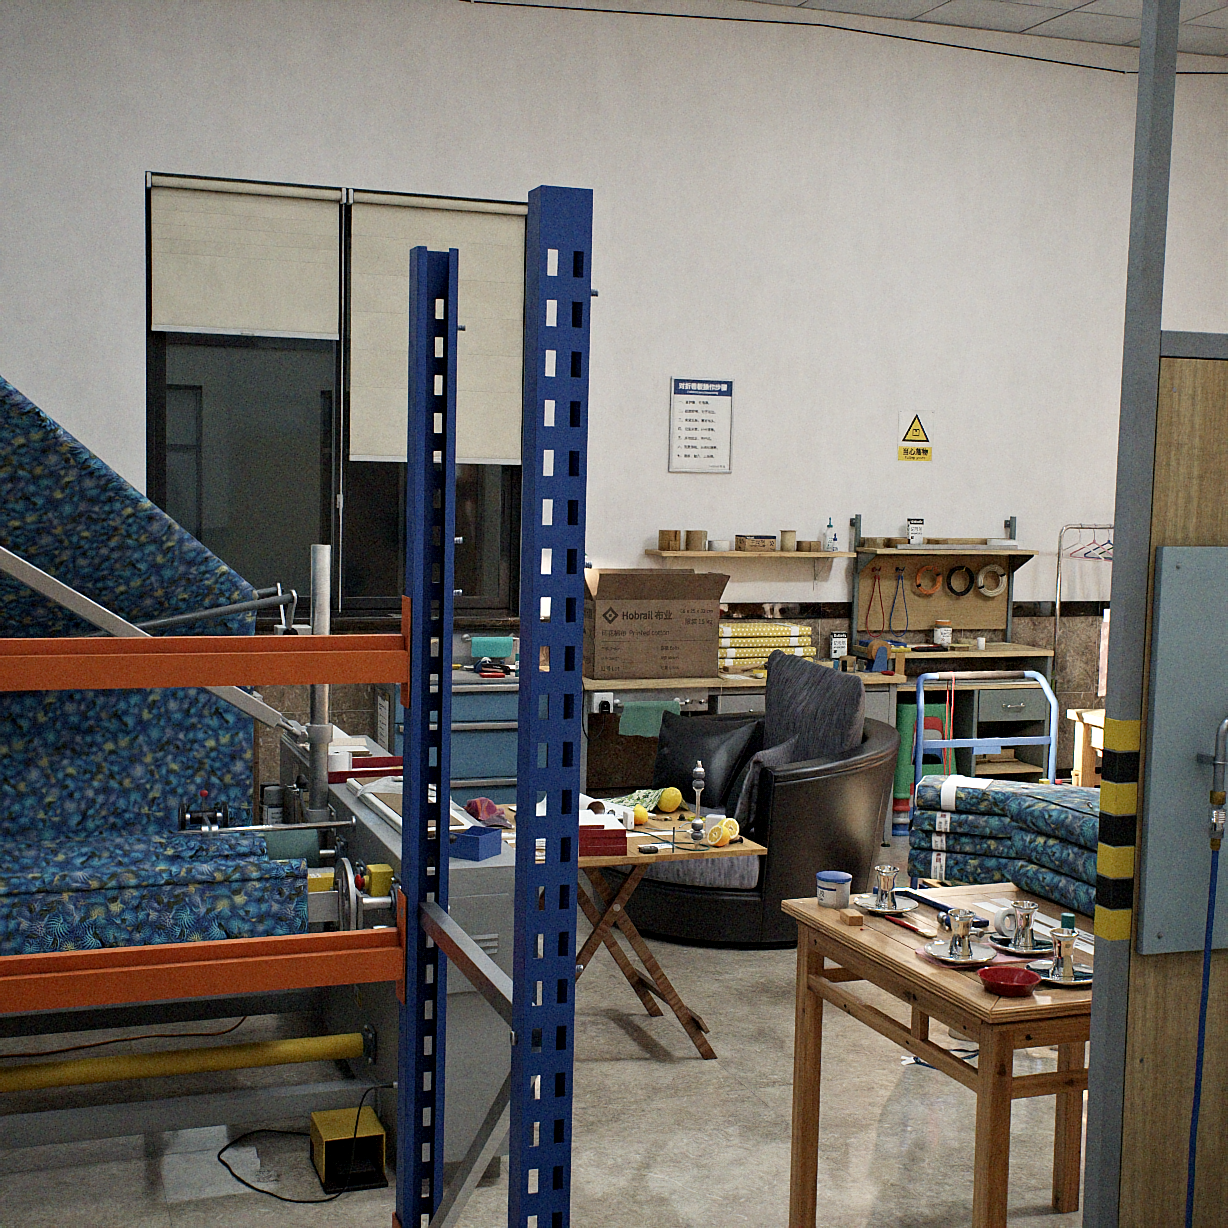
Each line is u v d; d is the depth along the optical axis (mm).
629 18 7812
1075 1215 4040
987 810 5255
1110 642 2681
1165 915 2700
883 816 6416
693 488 8121
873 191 8298
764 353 8182
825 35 8142
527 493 1758
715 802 6767
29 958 2151
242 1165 4204
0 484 4033
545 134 7728
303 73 7350
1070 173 8655
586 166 7805
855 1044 5189
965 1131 4530
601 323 7895
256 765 7466
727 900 6108
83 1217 3907
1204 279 8979
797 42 8098
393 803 4568
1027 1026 3100
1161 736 2667
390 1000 4187
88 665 2123
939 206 8425
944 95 8380
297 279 7448
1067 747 8931
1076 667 8906
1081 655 8910
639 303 7949
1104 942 2702
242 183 7305
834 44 8162
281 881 3948
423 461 2236
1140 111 2608
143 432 7258
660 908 6198
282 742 5764
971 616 8636
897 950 3402
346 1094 4289
